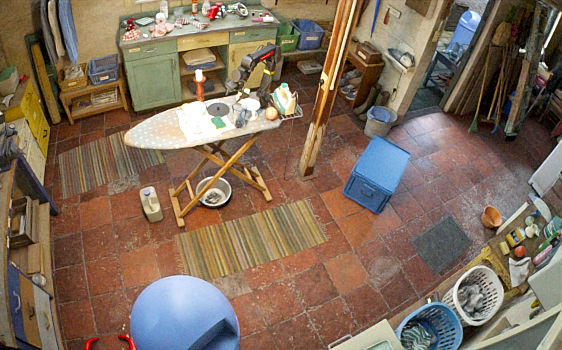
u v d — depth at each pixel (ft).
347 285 7.180
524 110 12.699
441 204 9.353
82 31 8.350
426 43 8.893
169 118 6.094
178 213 7.729
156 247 7.098
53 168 8.019
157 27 8.370
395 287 7.258
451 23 21.054
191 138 5.802
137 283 6.377
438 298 5.182
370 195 8.511
